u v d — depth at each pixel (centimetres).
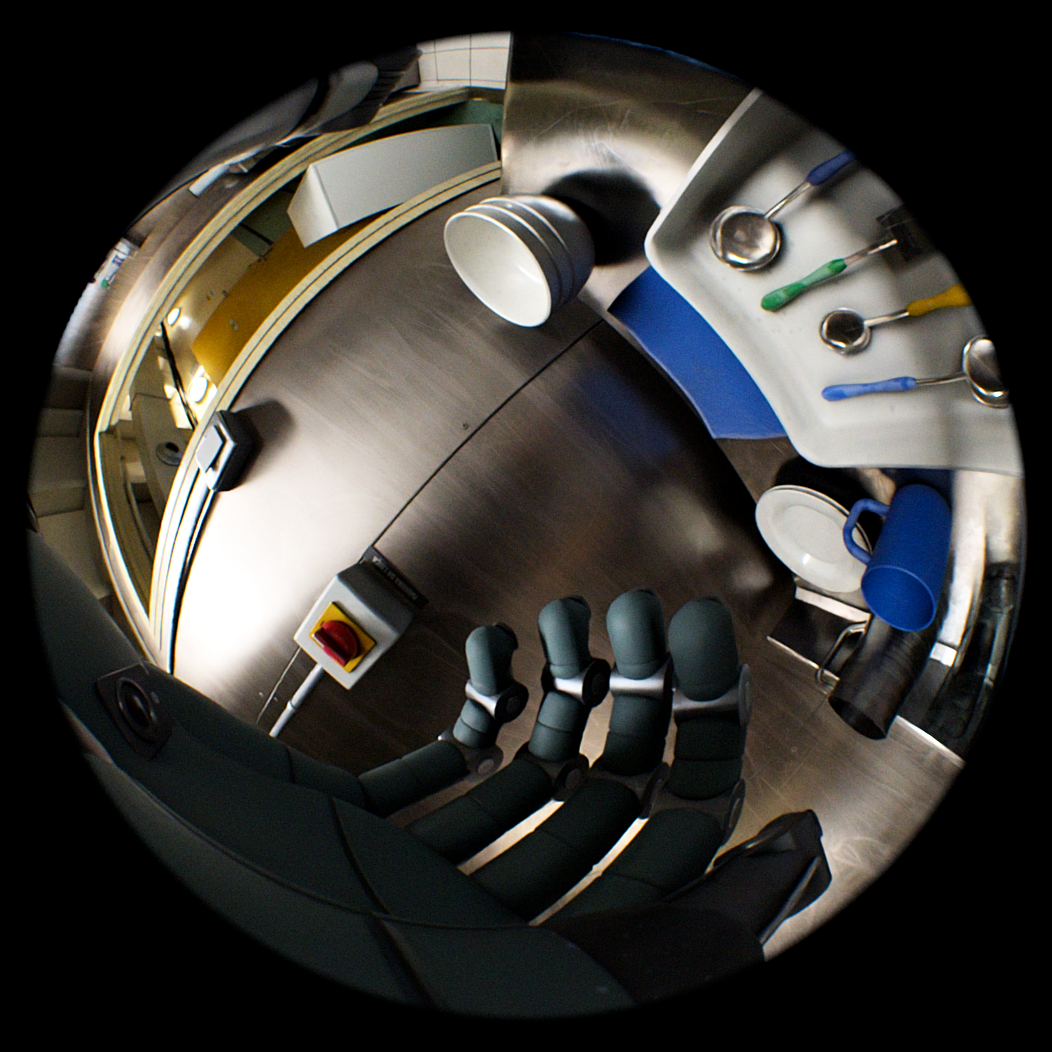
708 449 35.1
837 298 6.8
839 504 18.7
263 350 27.6
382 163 37.7
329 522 32.4
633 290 21.3
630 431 34.0
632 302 22.9
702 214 9.2
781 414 15.6
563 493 34.3
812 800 11.7
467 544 34.2
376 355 30.4
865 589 12.5
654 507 35.4
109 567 25.2
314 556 32.7
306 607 33.4
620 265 19.5
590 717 38.7
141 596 29.4
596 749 39.9
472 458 33.1
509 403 32.6
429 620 35.0
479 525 34.0
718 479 35.7
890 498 11.8
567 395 33.0
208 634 32.1
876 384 7.8
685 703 5.6
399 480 32.7
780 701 27.3
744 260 10.3
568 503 34.5
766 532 30.7
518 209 13.2
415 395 31.5
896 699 7.6
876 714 8.6
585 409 33.3
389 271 28.6
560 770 6.6
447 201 26.9
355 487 32.2
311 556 32.7
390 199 54.4
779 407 15.5
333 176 32.1
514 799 5.7
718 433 29.5
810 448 15.5
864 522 16.3
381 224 26.0
